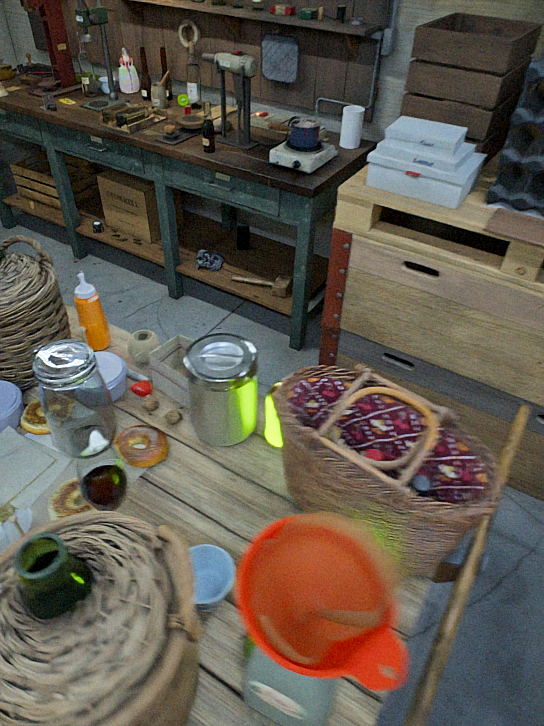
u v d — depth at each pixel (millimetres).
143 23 2632
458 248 1649
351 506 765
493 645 1589
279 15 2148
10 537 880
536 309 1556
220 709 706
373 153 1628
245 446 1039
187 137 2311
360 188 1670
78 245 3074
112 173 2866
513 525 1896
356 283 1852
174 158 2249
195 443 1041
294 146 2073
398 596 827
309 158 2022
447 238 2067
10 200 3244
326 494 800
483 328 1686
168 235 2596
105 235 2959
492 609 1670
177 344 1161
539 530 1884
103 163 2557
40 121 2620
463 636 1606
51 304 1058
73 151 2618
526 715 1456
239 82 2117
